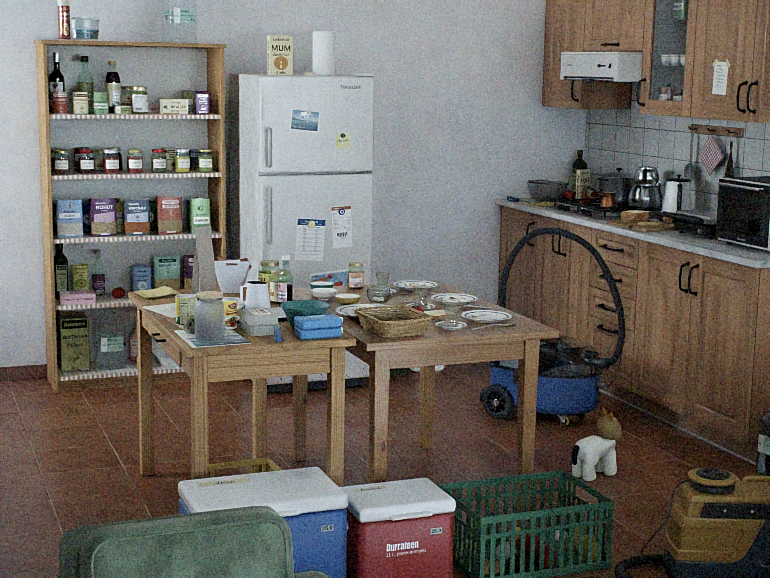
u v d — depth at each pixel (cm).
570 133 761.8
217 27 674.1
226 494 388.7
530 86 746.7
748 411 539.3
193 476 421.9
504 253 747.4
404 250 735.8
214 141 665.8
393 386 666.7
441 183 736.9
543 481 455.5
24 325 664.8
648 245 603.0
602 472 531.6
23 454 543.6
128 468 526.9
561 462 544.0
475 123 738.0
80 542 246.2
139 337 506.8
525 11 737.1
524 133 750.6
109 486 504.5
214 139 665.6
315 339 427.6
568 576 423.1
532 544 417.5
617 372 588.4
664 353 595.0
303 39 692.2
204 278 497.3
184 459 539.8
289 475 407.3
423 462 540.7
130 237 643.6
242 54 681.5
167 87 667.9
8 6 634.8
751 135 617.1
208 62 669.3
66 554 245.1
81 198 661.8
